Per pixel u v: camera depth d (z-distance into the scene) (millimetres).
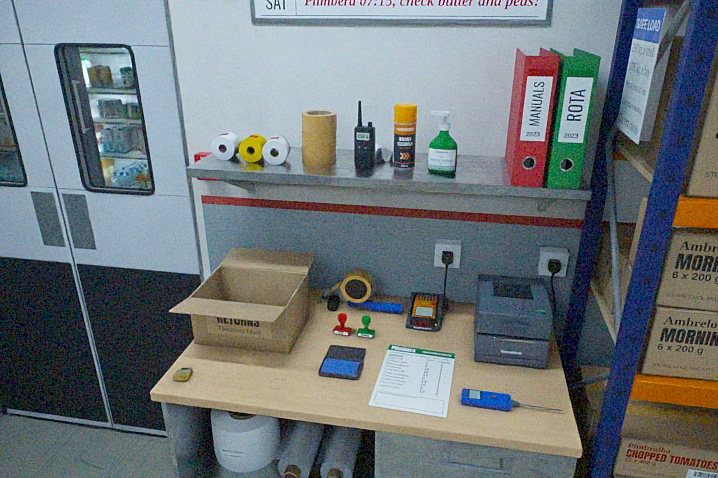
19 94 1950
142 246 2112
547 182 1377
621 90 1482
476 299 1688
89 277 2212
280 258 1802
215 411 1718
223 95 1753
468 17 1525
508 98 1596
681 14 1064
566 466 1311
